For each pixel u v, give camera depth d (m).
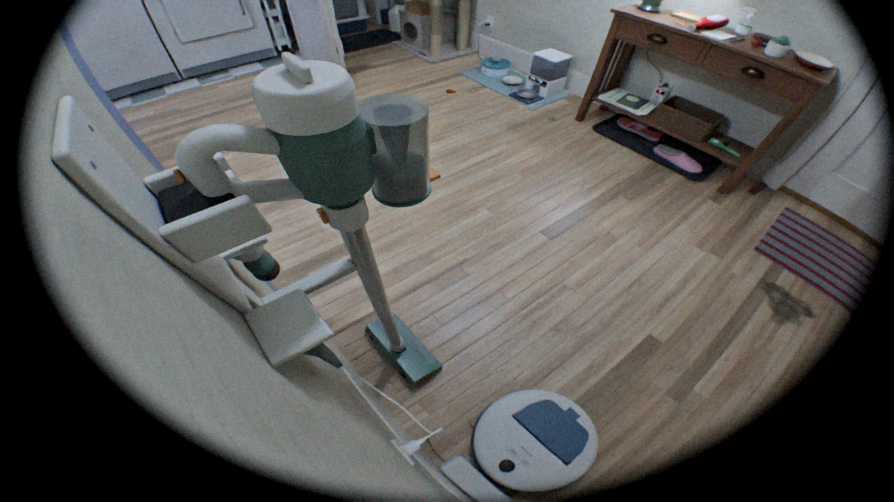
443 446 0.891
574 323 1.197
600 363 1.087
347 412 0.505
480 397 1.003
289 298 0.399
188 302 0.256
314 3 2.086
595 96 2.046
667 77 1.921
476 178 1.755
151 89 2.381
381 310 0.714
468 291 1.285
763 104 1.615
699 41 1.432
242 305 0.372
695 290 1.298
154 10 2.016
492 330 1.174
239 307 0.370
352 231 0.457
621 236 1.500
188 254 0.285
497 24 2.645
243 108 2.192
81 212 0.179
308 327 0.373
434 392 1.011
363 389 0.882
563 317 1.214
